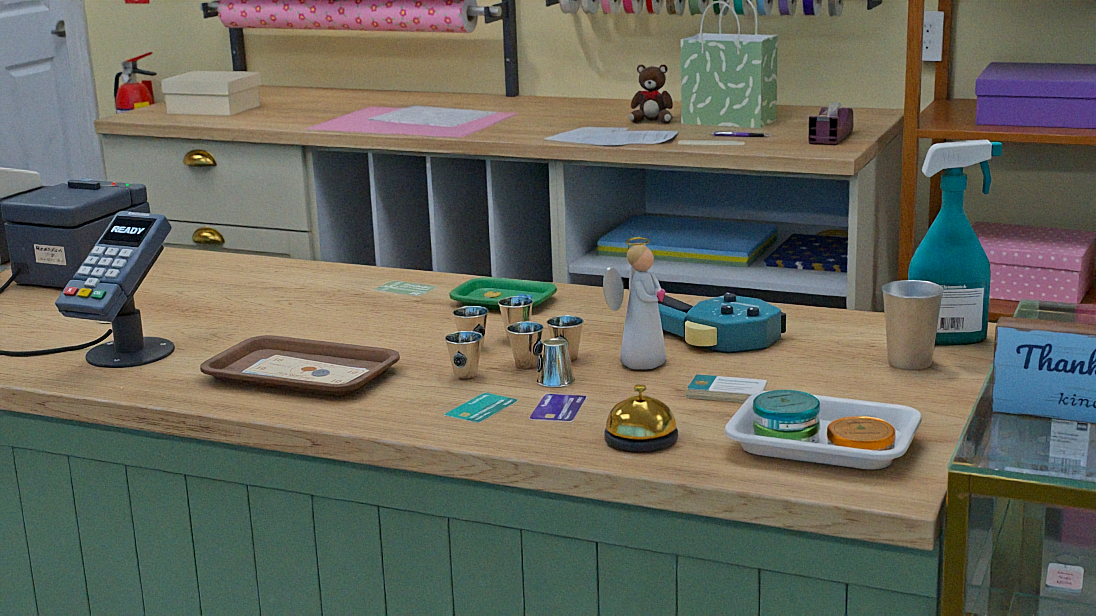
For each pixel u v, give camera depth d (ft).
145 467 6.384
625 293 7.386
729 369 6.292
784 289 10.808
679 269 11.248
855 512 4.974
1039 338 5.158
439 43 13.388
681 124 11.591
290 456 6.040
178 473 6.351
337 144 11.797
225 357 6.498
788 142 10.777
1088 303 10.838
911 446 5.448
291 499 6.139
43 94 18.925
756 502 5.114
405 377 6.343
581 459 5.441
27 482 6.739
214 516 6.340
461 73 13.386
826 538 5.170
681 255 11.412
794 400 5.504
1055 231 11.271
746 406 5.617
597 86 12.888
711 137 11.058
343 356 6.545
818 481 5.186
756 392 5.910
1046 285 10.811
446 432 5.737
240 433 5.965
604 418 5.815
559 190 11.267
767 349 6.516
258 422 5.917
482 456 5.523
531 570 5.752
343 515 6.052
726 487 5.165
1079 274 10.686
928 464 5.290
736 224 11.959
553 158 11.064
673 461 5.394
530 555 5.733
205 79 12.751
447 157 11.947
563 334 6.379
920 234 12.121
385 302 7.388
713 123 11.502
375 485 5.907
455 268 12.253
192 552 6.454
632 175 12.585
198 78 12.820
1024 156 11.611
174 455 6.295
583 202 11.633
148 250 6.622
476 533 5.807
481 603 5.897
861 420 5.485
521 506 5.651
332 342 6.599
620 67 12.751
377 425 5.832
